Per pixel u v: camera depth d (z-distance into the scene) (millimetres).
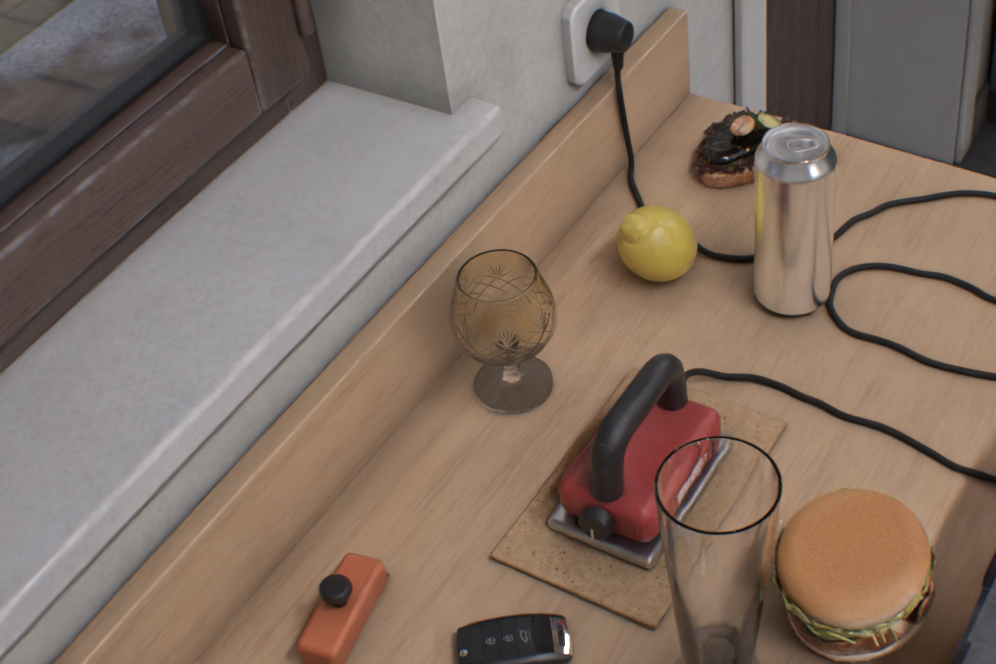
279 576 1075
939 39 2580
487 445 1150
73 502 882
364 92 1175
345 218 1057
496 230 1210
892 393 1143
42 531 867
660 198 1350
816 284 1188
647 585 1028
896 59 2665
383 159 1105
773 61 2455
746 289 1249
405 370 1155
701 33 1507
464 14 1106
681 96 1453
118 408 939
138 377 958
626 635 1006
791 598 929
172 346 977
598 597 1025
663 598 1018
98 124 999
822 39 2645
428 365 1184
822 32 2633
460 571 1062
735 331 1213
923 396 1137
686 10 1457
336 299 1028
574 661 995
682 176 1371
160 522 979
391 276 1138
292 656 1021
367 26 1123
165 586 966
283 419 1055
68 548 859
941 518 1048
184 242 1058
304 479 1076
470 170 1190
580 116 1289
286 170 1109
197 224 1072
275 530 1064
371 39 1130
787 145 1123
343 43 1152
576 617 1022
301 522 1091
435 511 1106
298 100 1166
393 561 1075
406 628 1030
